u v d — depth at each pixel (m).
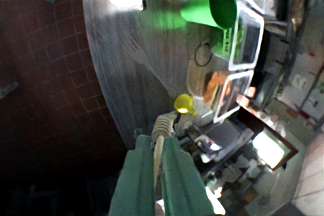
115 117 0.269
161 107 0.326
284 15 0.669
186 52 0.264
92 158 1.396
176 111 0.350
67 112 0.902
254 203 1.334
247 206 1.333
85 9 0.117
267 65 1.373
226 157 1.736
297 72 0.915
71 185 1.178
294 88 1.025
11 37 0.280
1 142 0.457
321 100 0.642
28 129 0.670
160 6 0.173
